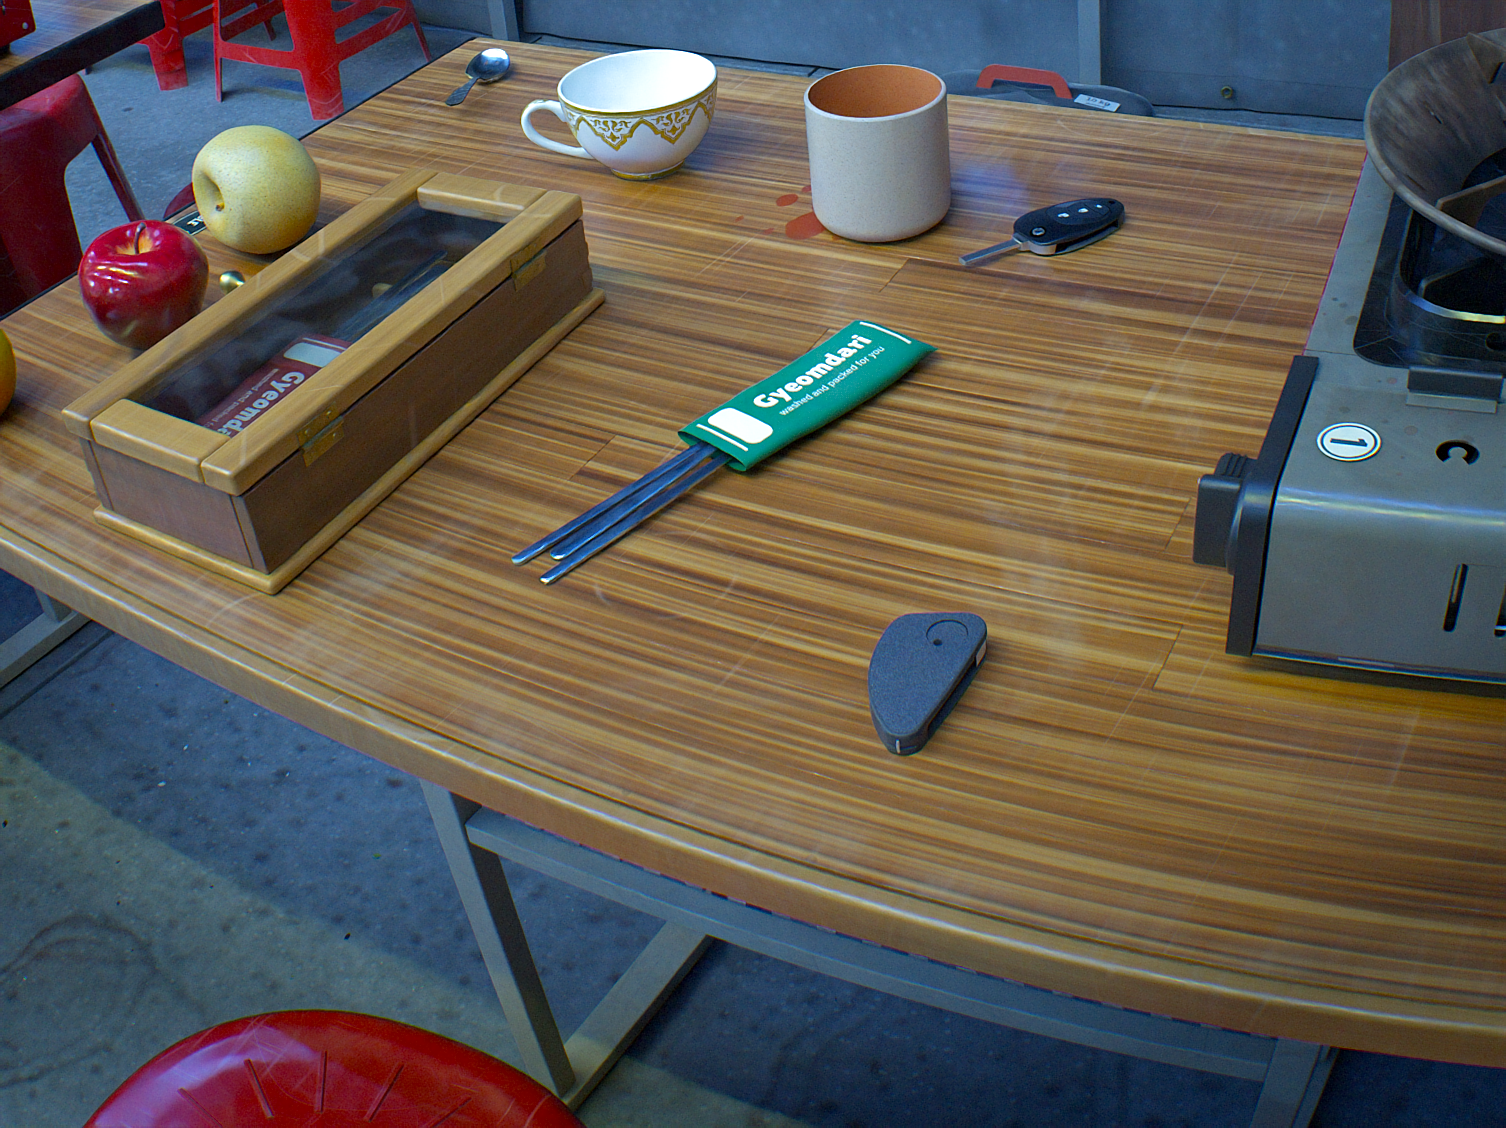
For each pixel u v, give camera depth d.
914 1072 1.095
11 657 1.615
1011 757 0.547
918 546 0.675
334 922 1.289
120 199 2.286
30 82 1.366
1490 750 0.502
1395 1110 0.957
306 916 1.295
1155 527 0.666
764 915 0.856
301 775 1.484
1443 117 0.727
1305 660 0.553
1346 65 2.647
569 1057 1.110
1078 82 2.886
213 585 0.677
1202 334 0.807
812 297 0.888
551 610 0.655
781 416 0.758
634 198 1.022
